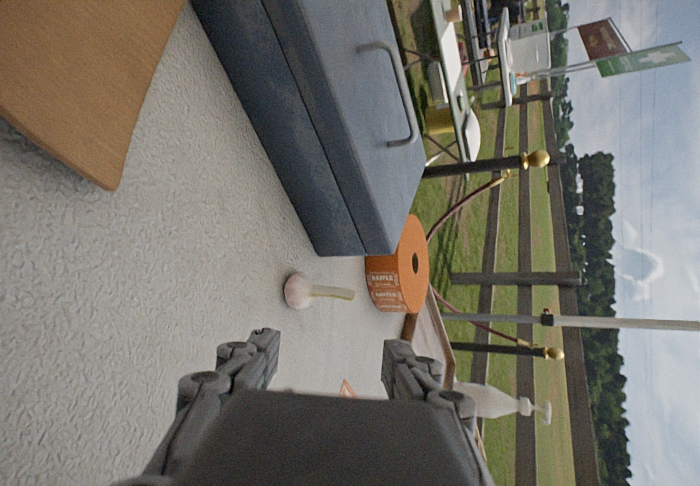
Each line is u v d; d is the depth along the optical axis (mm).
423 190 3493
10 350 191
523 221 4625
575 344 3236
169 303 271
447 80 2694
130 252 249
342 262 499
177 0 286
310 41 293
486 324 3671
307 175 376
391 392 157
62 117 201
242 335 332
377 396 565
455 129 2891
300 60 305
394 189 422
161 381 262
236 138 342
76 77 217
